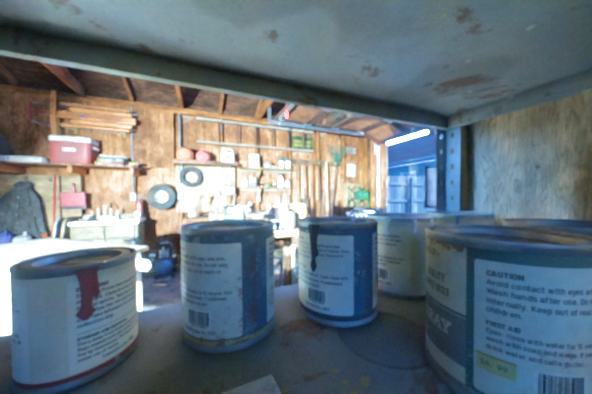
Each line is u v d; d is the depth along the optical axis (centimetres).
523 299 14.6
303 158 434.6
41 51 25.6
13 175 270.8
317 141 436.4
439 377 18.9
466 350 16.8
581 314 13.9
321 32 25.8
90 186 308.1
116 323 20.4
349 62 31.6
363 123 362.9
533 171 44.3
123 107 313.4
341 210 469.0
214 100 352.5
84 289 18.4
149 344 23.6
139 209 312.7
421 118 50.2
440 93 41.3
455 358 17.5
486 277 15.7
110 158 288.0
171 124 336.9
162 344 23.6
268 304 25.3
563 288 13.9
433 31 25.8
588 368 14.0
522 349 14.6
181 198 340.8
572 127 39.6
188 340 23.2
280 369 20.1
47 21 24.0
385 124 357.6
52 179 284.7
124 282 21.2
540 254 14.2
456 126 52.0
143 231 316.7
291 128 402.6
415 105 46.7
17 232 262.9
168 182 345.0
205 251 22.0
